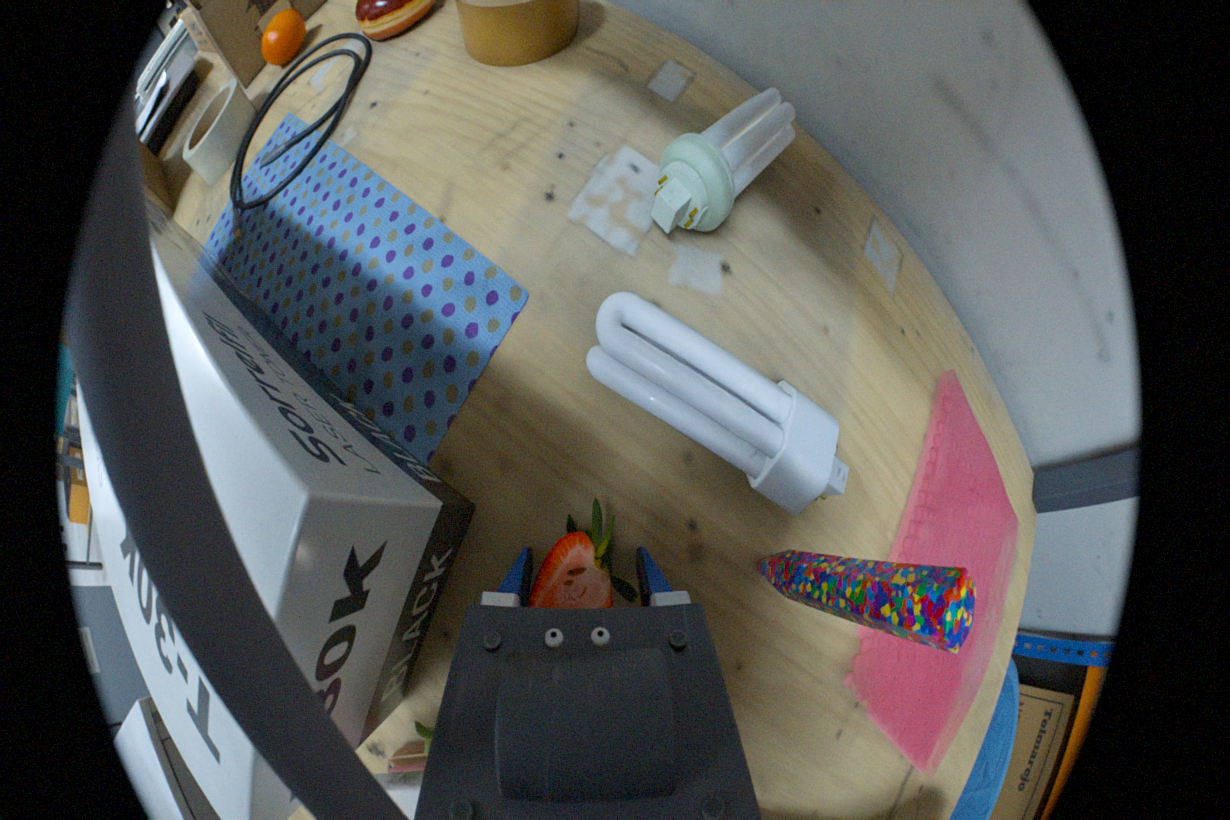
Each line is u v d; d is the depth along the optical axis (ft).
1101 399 0.314
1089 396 0.365
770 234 0.698
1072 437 0.481
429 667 0.537
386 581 0.327
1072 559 0.597
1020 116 0.268
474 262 0.644
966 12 0.241
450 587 0.561
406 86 0.720
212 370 0.181
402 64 0.736
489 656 0.324
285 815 0.184
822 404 0.647
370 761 0.494
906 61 0.450
